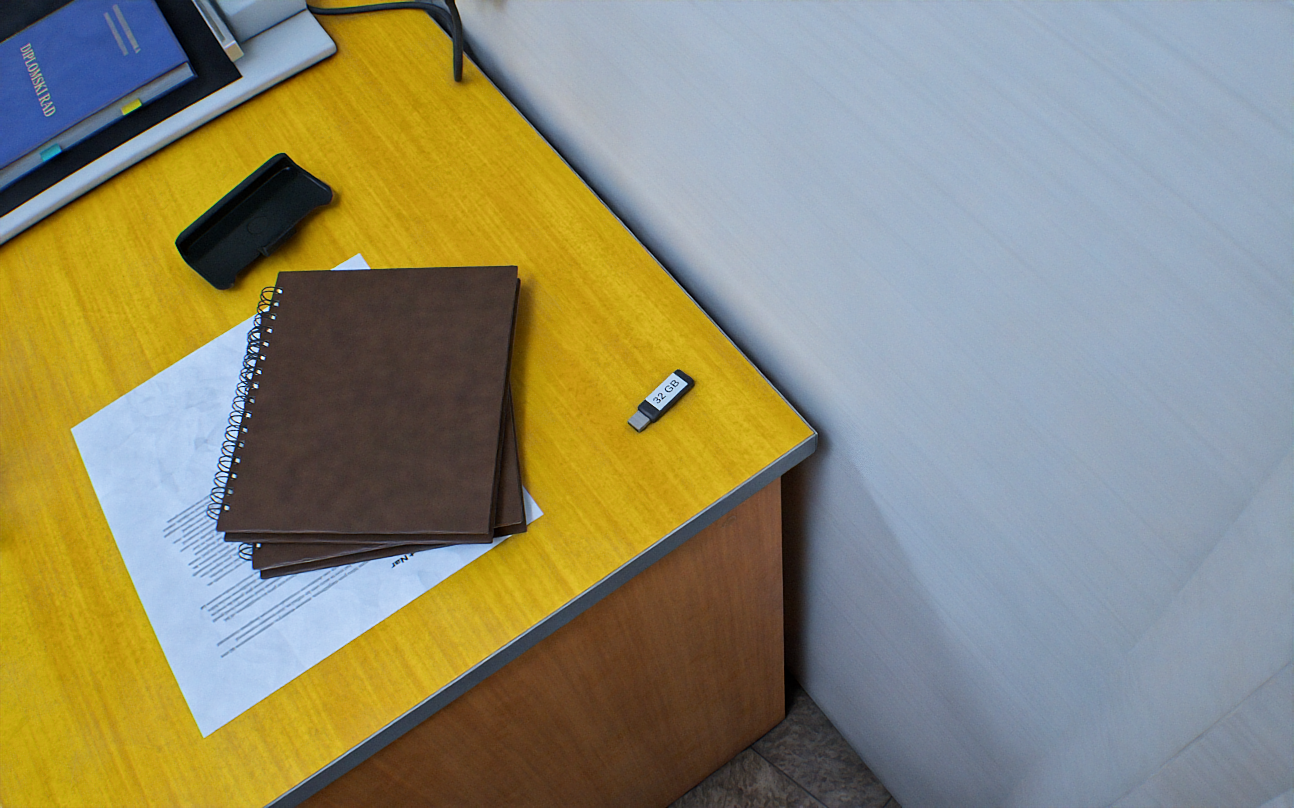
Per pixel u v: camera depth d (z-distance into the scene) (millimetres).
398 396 790
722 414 818
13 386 853
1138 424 492
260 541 741
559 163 959
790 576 1173
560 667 825
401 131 990
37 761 682
